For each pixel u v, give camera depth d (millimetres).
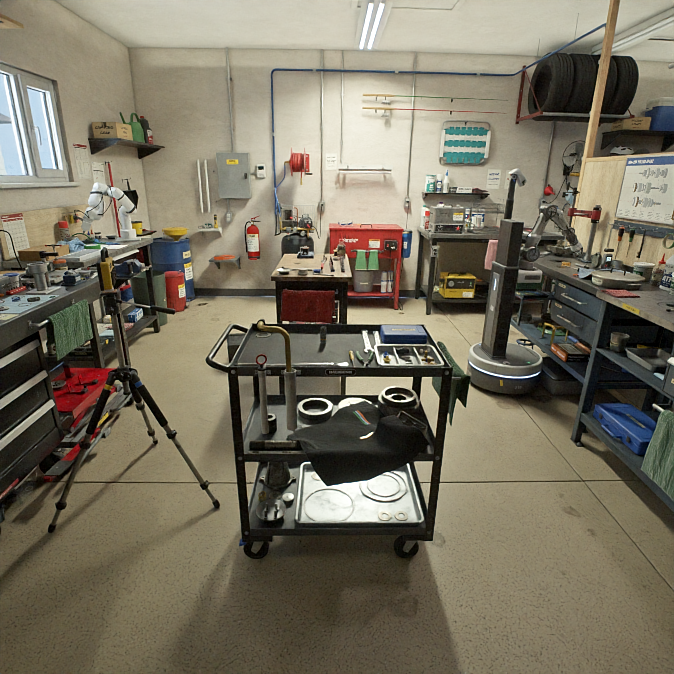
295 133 4883
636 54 4468
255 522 1683
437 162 5020
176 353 3710
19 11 2924
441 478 2202
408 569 1680
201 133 4861
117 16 3650
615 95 4227
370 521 1654
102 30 4003
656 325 2469
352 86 4731
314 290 2726
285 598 1555
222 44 4443
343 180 5068
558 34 3948
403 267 5439
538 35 3994
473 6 3364
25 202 3040
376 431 1618
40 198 3201
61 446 2245
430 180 4941
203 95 4729
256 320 4596
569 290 2713
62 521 1880
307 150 4948
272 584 1609
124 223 3730
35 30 3095
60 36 3392
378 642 1408
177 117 4799
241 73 4664
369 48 4216
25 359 1904
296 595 1567
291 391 1371
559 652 1378
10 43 2851
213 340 4017
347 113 4823
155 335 4122
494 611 1514
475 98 4795
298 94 4747
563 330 3374
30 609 1487
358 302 5317
